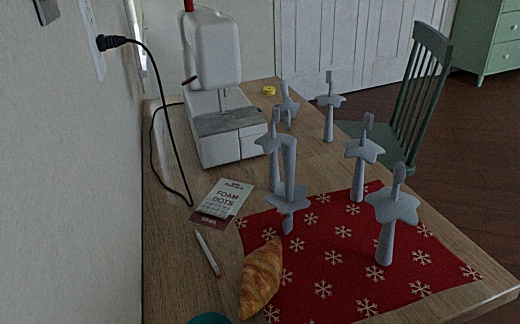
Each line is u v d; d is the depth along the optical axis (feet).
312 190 2.173
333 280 1.576
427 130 8.111
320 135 2.799
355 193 2.011
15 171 0.585
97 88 1.425
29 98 0.700
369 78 10.482
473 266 1.595
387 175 2.259
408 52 10.611
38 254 0.616
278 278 1.508
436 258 1.646
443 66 3.432
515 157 6.902
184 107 3.517
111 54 2.027
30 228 0.603
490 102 9.227
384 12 9.688
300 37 9.124
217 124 2.456
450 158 7.023
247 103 2.760
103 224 1.122
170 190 2.259
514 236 5.117
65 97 0.951
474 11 9.880
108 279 1.062
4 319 0.477
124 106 2.200
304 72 9.643
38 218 0.643
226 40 2.190
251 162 2.510
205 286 1.596
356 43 9.795
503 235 5.146
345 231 1.841
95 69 1.438
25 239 0.578
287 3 8.603
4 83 0.602
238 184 2.282
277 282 1.503
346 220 1.913
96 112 1.322
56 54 0.938
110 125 1.574
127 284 1.328
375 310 1.435
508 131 7.821
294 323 1.408
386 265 1.614
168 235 1.907
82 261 0.849
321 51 9.514
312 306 1.469
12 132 0.600
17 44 0.688
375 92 10.381
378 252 1.617
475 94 9.755
